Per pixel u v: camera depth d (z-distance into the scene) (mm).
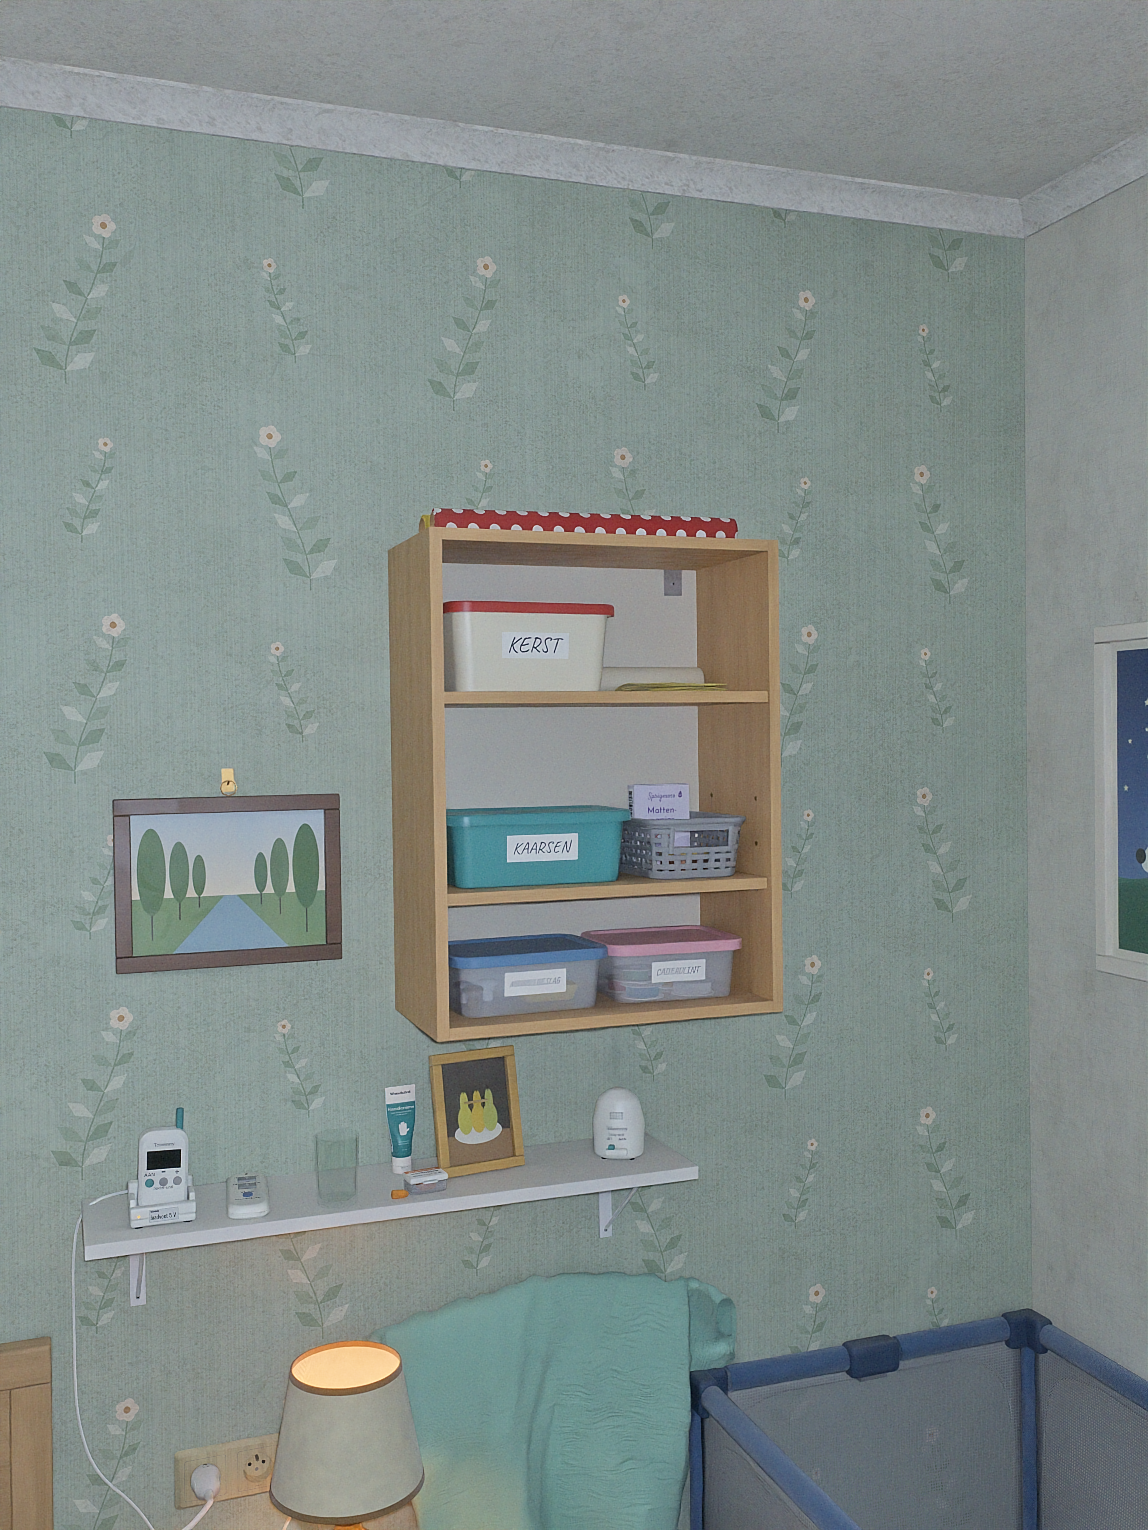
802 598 2271
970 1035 2391
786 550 2259
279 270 1982
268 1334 1998
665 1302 2135
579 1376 2078
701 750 2195
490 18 1732
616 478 2158
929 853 2359
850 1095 2314
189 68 1852
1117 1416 2212
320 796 1995
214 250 1952
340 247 2010
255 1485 1987
